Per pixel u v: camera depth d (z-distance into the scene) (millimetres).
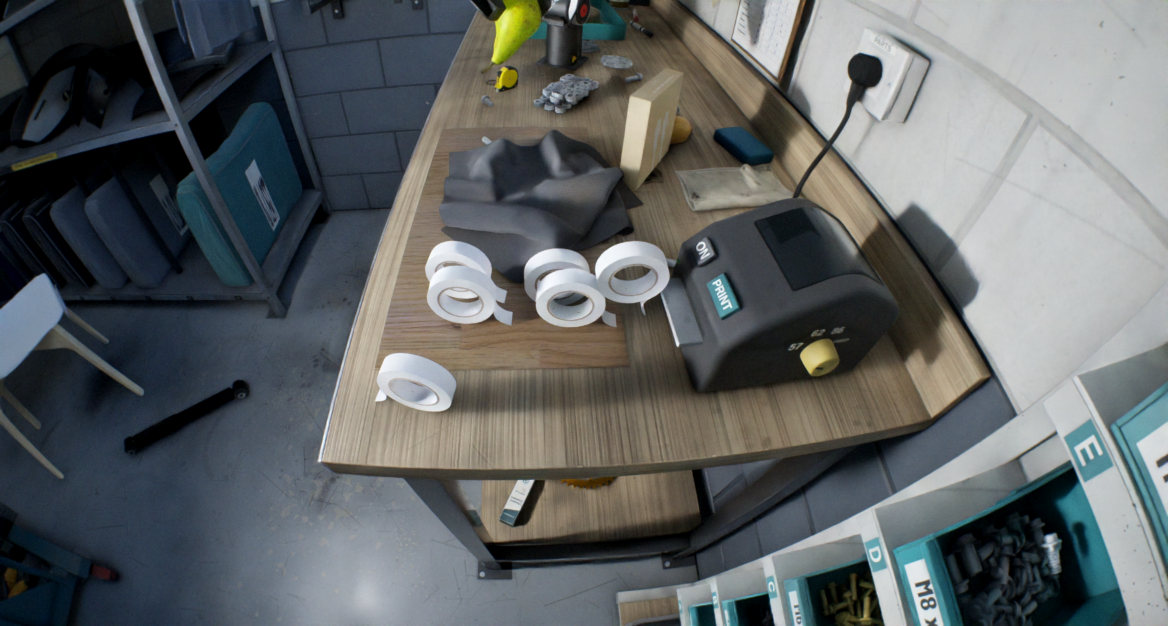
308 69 1441
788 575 339
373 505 1105
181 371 1319
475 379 377
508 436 343
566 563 1039
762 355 331
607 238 491
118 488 981
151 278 1347
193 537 945
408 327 408
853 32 461
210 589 858
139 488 1001
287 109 1550
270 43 1282
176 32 1204
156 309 1500
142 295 1375
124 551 854
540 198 538
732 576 475
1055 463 207
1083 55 175
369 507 1100
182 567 878
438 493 454
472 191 537
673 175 604
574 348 402
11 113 975
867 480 464
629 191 564
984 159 299
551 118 703
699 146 667
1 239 1132
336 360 1419
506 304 433
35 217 1042
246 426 1216
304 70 1441
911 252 402
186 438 1152
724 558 873
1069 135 207
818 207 362
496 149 595
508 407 360
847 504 496
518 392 370
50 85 845
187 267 1485
